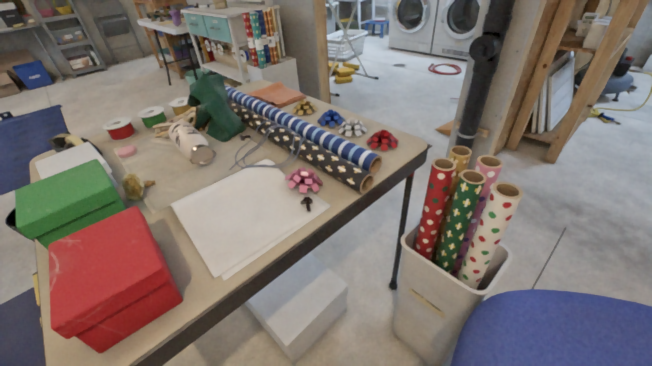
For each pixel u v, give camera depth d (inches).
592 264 47.52
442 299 28.26
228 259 19.55
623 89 88.28
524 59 49.13
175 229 22.27
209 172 28.09
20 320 27.50
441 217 25.88
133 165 30.17
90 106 124.94
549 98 69.32
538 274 46.89
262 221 22.20
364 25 208.53
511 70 49.00
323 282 40.69
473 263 24.29
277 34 78.75
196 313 16.77
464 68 128.53
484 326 20.81
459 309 27.02
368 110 100.79
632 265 46.77
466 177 22.40
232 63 93.59
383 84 119.65
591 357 18.85
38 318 27.54
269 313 37.63
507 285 45.81
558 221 55.37
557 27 57.36
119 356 15.04
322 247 54.64
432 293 29.05
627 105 90.77
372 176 23.66
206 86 31.72
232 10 77.20
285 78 80.97
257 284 19.24
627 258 47.86
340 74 124.25
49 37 160.94
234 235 21.24
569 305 21.21
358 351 39.78
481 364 18.75
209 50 96.56
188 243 21.03
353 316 43.74
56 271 15.22
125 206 24.64
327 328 41.91
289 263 20.78
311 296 39.13
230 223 22.27
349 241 55.32
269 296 39.57
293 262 21.08
